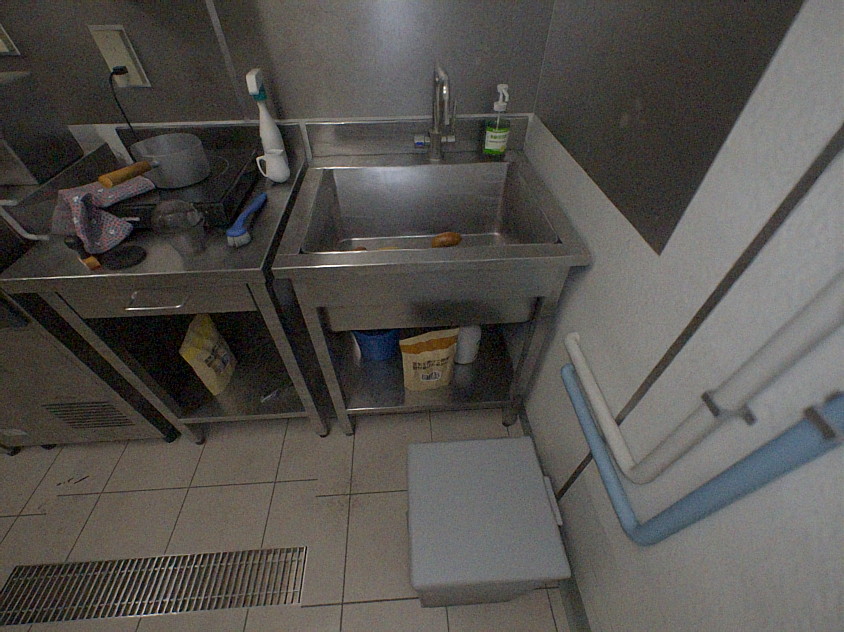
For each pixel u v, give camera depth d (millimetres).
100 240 816
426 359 1192
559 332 1033
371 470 1309
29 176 873
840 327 363
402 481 1282
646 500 680
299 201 971
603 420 756
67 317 873
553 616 1021
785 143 406
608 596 833
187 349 1140
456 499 771
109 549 1142
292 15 947
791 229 404
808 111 382
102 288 779
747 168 452
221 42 978
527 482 795
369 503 1232
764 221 434
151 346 1245
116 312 872
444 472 811
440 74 849
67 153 969
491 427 1423
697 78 519
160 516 1207
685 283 560
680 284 571
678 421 589
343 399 1215
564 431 1031
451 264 788
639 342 678
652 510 664
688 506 527
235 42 980
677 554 605
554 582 1075
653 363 642
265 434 1409
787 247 409
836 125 358
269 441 1389
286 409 1261
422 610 1032
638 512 706
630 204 685
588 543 918
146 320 1227
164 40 968
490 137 1098
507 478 801
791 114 399
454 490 784
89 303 847
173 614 1029
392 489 1263
